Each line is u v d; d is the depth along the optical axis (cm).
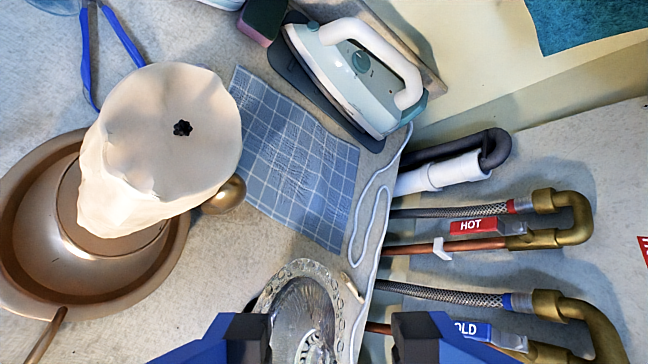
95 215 21.0
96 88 45.2
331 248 58.8
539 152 56.9
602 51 58.2
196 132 15.5
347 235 61.7
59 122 41.8
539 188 53.7
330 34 59.4
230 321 9.3
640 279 40.4
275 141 58.3
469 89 73.7
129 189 13.8
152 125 14.5
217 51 56.8
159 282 40.4
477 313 51.2
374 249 64.3
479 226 49.5
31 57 42.1
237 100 56.3
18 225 36.1
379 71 66.4
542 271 47.2
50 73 42.7
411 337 8.3
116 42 48.2
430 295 55.0
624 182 45.5
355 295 58.5
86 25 45.0
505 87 70.2
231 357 8.3
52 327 33.1
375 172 69.1
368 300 60.5
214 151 15.6
